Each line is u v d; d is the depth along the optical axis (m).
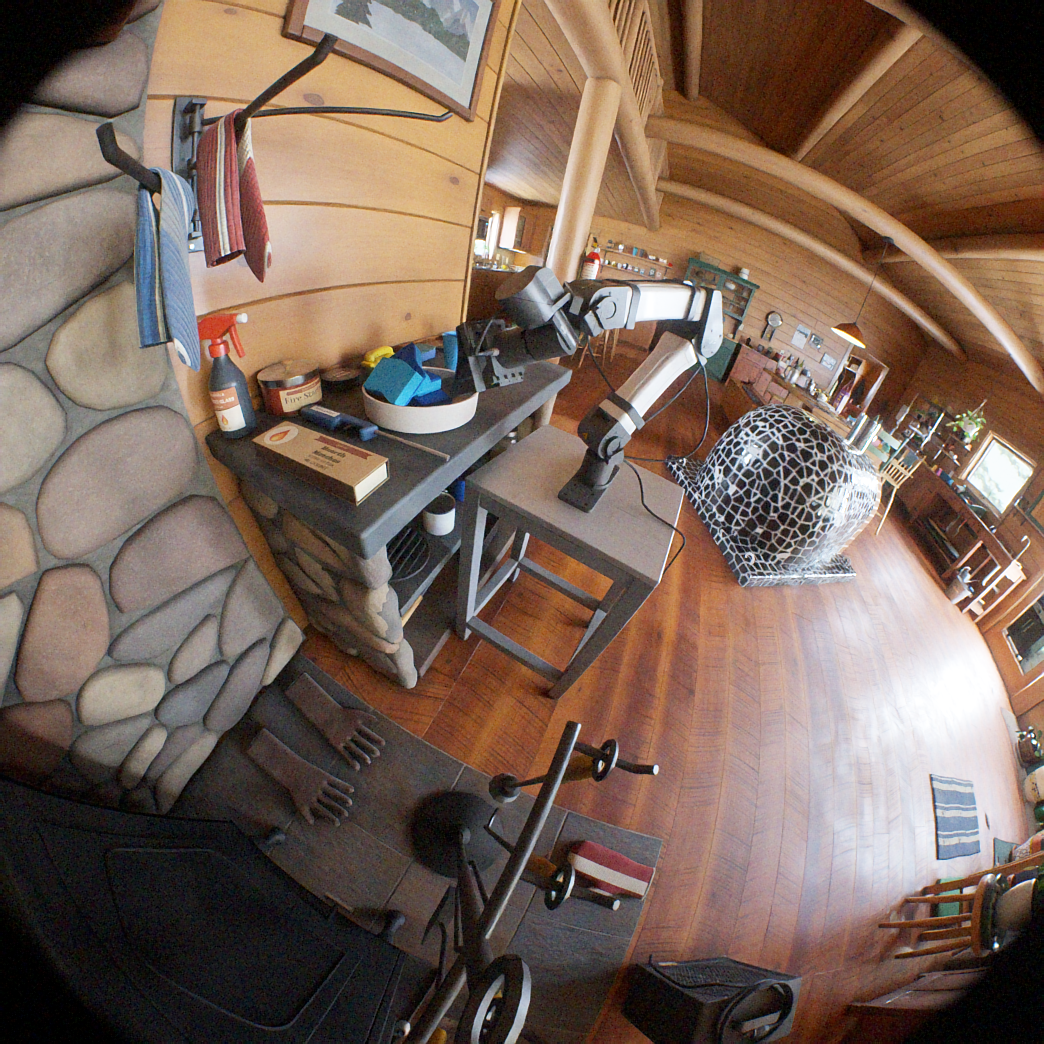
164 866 0.138
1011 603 1.118
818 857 0.504
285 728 0.690
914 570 2.022
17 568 0.131
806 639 1.220
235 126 0.113
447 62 0.324
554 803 0.699
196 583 0.488
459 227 0.782
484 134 0.596
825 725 0.887
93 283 0.137
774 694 0.997
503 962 0.063
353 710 0.767
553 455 0.709
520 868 0.139
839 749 0.801
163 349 0.280
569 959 0.377
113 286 0.169
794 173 1.423
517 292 0.310
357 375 0.627
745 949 0.332
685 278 4.616
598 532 0.549
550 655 1.037
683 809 0.693
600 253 5.170
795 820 0.624
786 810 0.656
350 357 0.706
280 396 0.480
